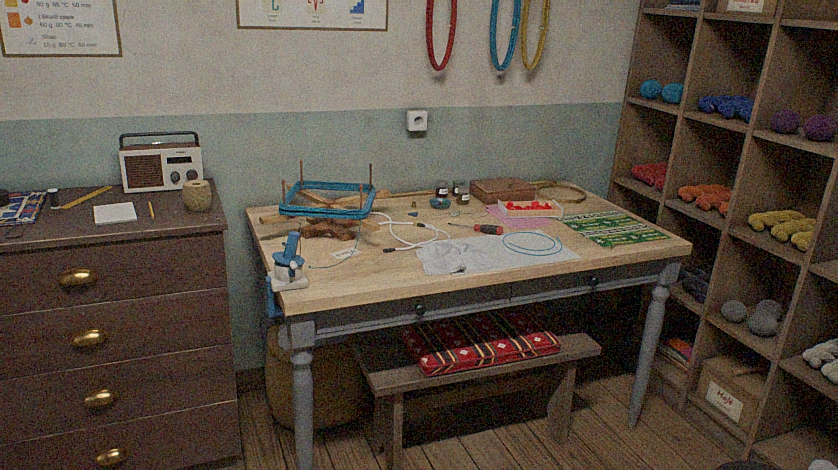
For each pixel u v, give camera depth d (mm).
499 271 1814
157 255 1715
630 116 2651
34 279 1612
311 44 2089
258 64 2048
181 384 1889
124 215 1740
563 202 2433
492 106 2448
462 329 2129
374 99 2249
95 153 1955
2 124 1827
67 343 1707
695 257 2669
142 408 1868
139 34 1881
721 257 2241
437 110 2364
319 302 1613
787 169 2205
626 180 2702
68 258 1626
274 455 2170
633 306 3011
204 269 1783
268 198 2231
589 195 2540
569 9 2420
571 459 2223
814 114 2153
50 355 1701
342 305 1643
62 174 1940
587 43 2511
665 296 2166
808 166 2239
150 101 1962
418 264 1832
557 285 1971
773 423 2199
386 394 1899
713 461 2246
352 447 2227
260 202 2225
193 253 1753
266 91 2090
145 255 1702
